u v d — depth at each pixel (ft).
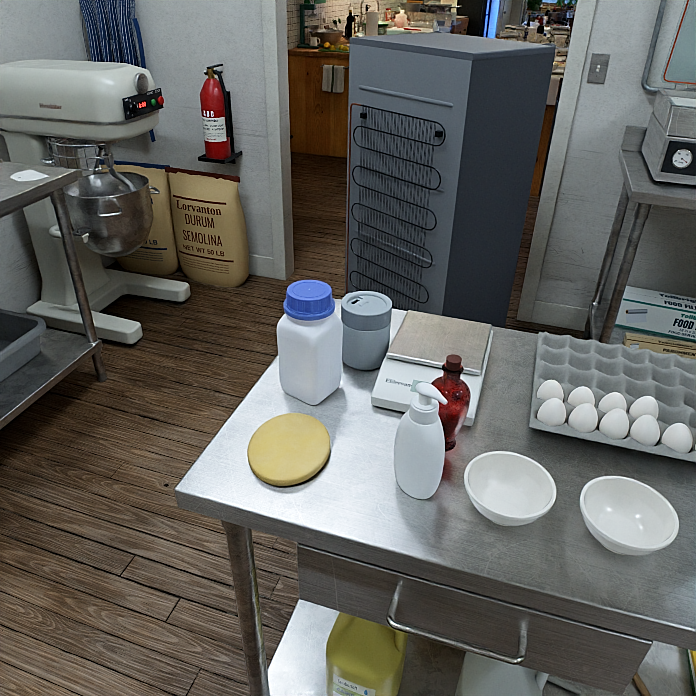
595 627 2.406
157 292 10.140
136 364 8.703
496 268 7.567
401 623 2.609
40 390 7.108
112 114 7.448
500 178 6.767
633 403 3.087
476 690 3.552
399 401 3.133
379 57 6.404
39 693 4.705
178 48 9.455
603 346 3.644
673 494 2.712
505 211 7.141
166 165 10.218
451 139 6.102
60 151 8.442
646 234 8.685
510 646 2.637
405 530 2.519
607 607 2.220
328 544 2.542
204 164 10.415
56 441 7.264
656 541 2.383
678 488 2.744
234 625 5.279
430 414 2.438
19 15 8.450
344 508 2.616
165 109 10.094
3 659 4.931
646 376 3.402
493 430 3.078
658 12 7.180
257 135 9.819
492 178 6.655
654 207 6.725
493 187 6.745
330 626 4.600
